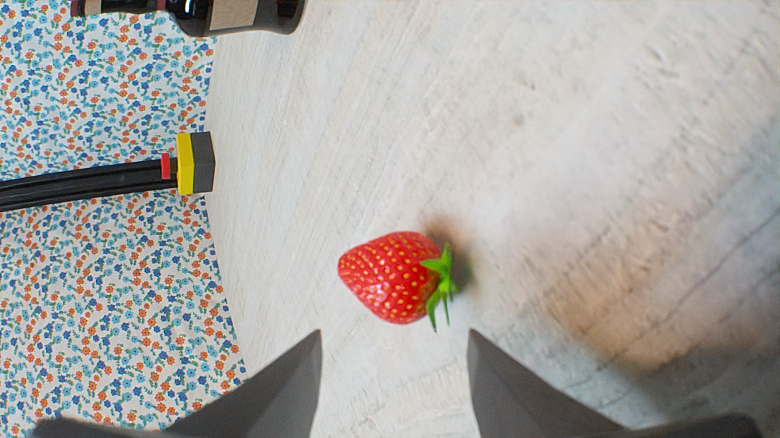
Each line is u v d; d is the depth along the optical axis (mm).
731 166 76
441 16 156
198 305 632
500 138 141
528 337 140
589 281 117
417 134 180
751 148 71
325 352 304
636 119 97
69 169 610
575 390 124
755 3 60
